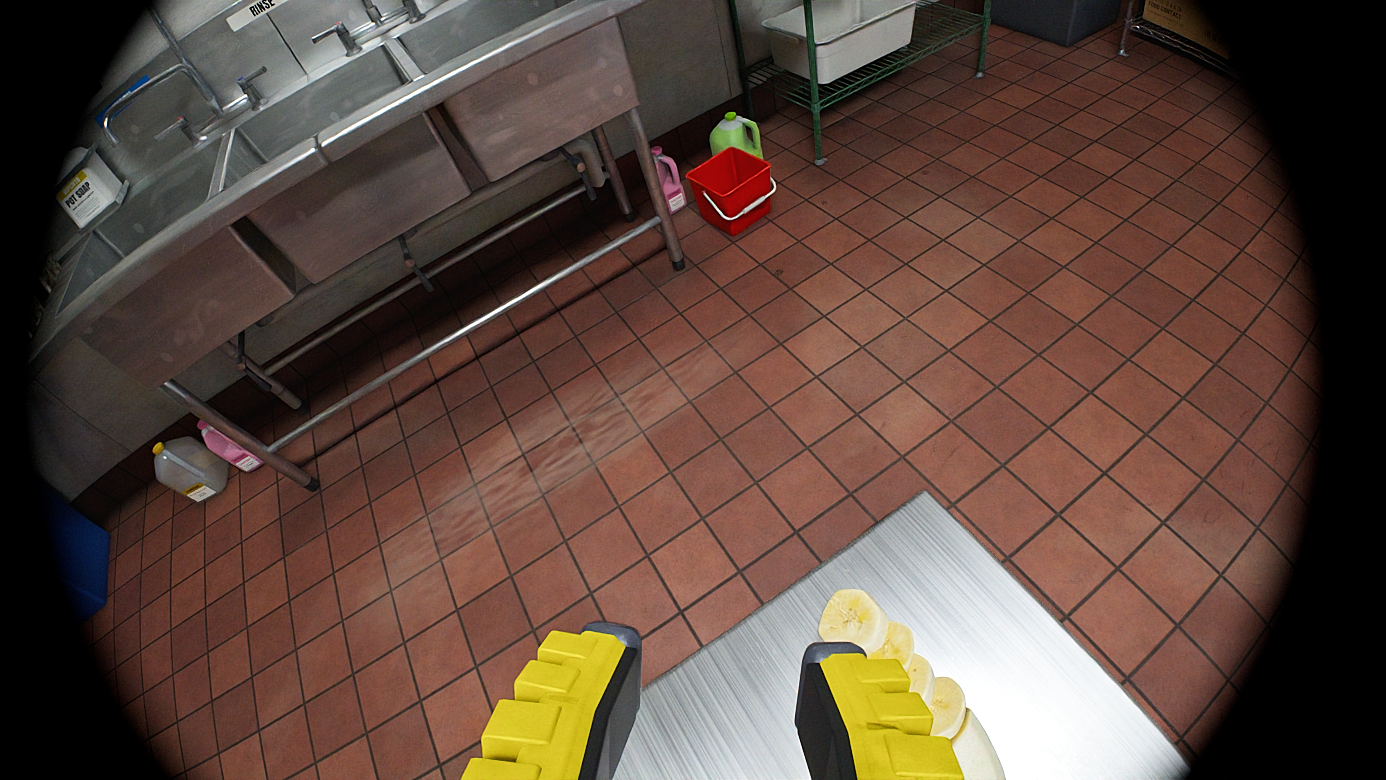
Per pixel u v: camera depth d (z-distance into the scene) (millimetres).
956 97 2169
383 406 1867
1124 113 1890
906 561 344
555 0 1561
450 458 1659
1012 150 1897
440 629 1339
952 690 278
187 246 1032
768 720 309
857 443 1378
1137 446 1193
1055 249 1588
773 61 2224
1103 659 971
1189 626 952
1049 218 1666
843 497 1304
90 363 1589
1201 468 1121
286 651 1391
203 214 1020
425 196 1315
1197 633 939
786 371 1559
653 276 1933
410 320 2119
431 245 2012
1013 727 276
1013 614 309
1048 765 260
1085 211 1649
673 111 2161
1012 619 308
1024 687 286
